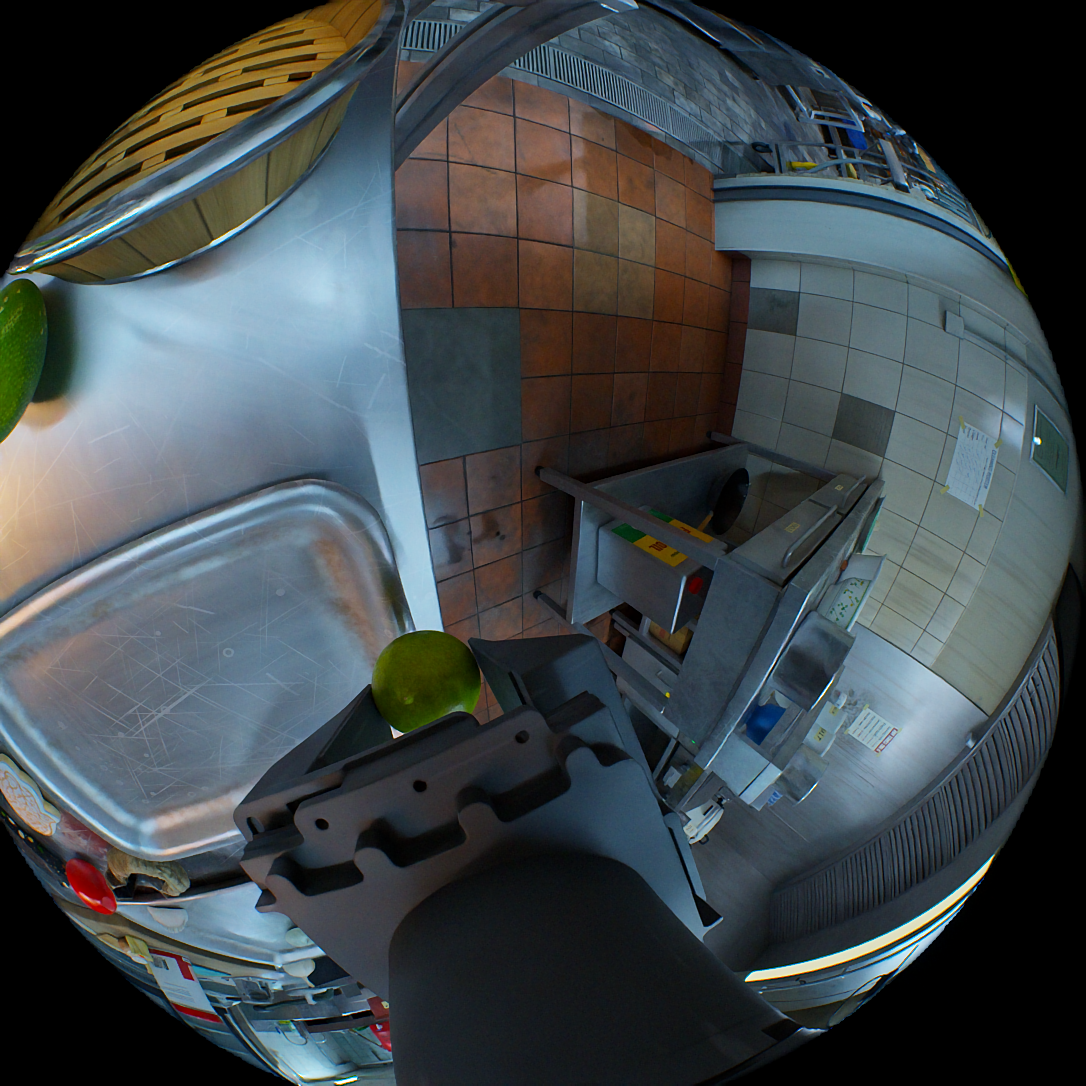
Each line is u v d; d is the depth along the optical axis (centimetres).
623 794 5.9
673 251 114.0
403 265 75.2
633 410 139.2
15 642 5.8
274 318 10.0
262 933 25.8
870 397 106.4
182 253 6.6
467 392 100.1
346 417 13.0
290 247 9.1
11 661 6.4
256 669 14.9
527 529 135.7
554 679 8.3
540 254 91.2
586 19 5.9
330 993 45.6
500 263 86.9
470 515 119.6
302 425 12.2
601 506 102.5
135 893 13.5
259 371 10.5
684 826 182.7
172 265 6.9
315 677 16.9
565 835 5.6
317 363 11.5
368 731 11.3
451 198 71.6
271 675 15.5
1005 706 54.3
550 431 121.9
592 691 8.4
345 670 17.8
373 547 13.6
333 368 11.9
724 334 151.3
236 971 24.7
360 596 15.7
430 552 17.8
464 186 71.2
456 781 5.9
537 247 89.7
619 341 120.5
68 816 9.0
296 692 16.7
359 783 5.6
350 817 5.4
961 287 42.0
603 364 121.3
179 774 14.1
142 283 6.7
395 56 5.8
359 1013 168.4
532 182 78.3
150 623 11.2
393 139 8.5
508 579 141.7
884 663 123.6
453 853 5.2
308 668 16.5
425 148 60.9
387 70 6.2
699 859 231.9
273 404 11.3
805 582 58.6
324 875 5.1
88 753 10.2
